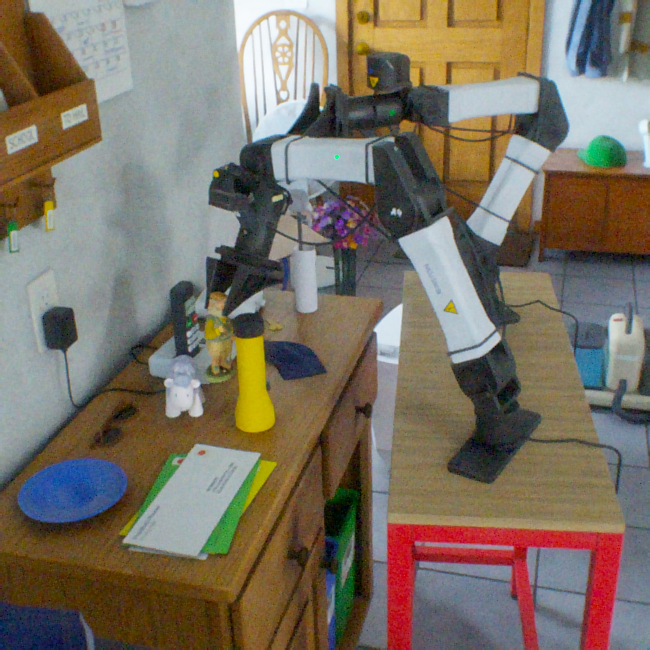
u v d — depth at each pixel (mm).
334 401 1529
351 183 4864
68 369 1435
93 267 1533
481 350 1258
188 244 1909
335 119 1482
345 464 1678
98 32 1469
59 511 1230
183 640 1180
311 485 1449
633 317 3126
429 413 1426
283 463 1338
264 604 1255
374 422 2707
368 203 4889
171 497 1259
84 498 1263
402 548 1221
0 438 1317
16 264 1318
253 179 1355
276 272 3839
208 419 1459
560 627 2195
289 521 1341
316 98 1543
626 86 4285
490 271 1719
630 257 4365
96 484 1289
